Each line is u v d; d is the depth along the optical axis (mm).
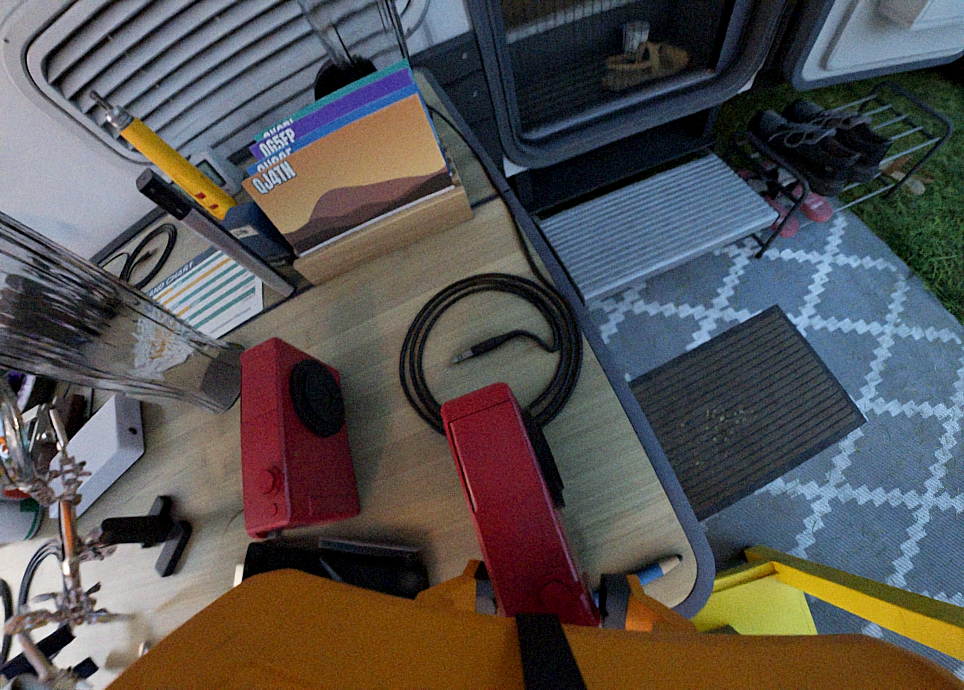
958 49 477
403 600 93
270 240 265
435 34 410
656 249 721
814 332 771
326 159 213
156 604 206
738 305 851
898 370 678
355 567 174
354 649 71
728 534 666
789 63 526
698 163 783
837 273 805
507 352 217
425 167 234
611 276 722
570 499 177
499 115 545
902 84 981
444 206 247
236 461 236
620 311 929
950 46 457
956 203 776
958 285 690
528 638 75
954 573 500
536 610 106
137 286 373
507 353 217
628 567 157
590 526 169
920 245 752
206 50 328
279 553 186
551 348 208
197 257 355
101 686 189
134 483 255
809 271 829
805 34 470
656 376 836
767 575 511
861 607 326
